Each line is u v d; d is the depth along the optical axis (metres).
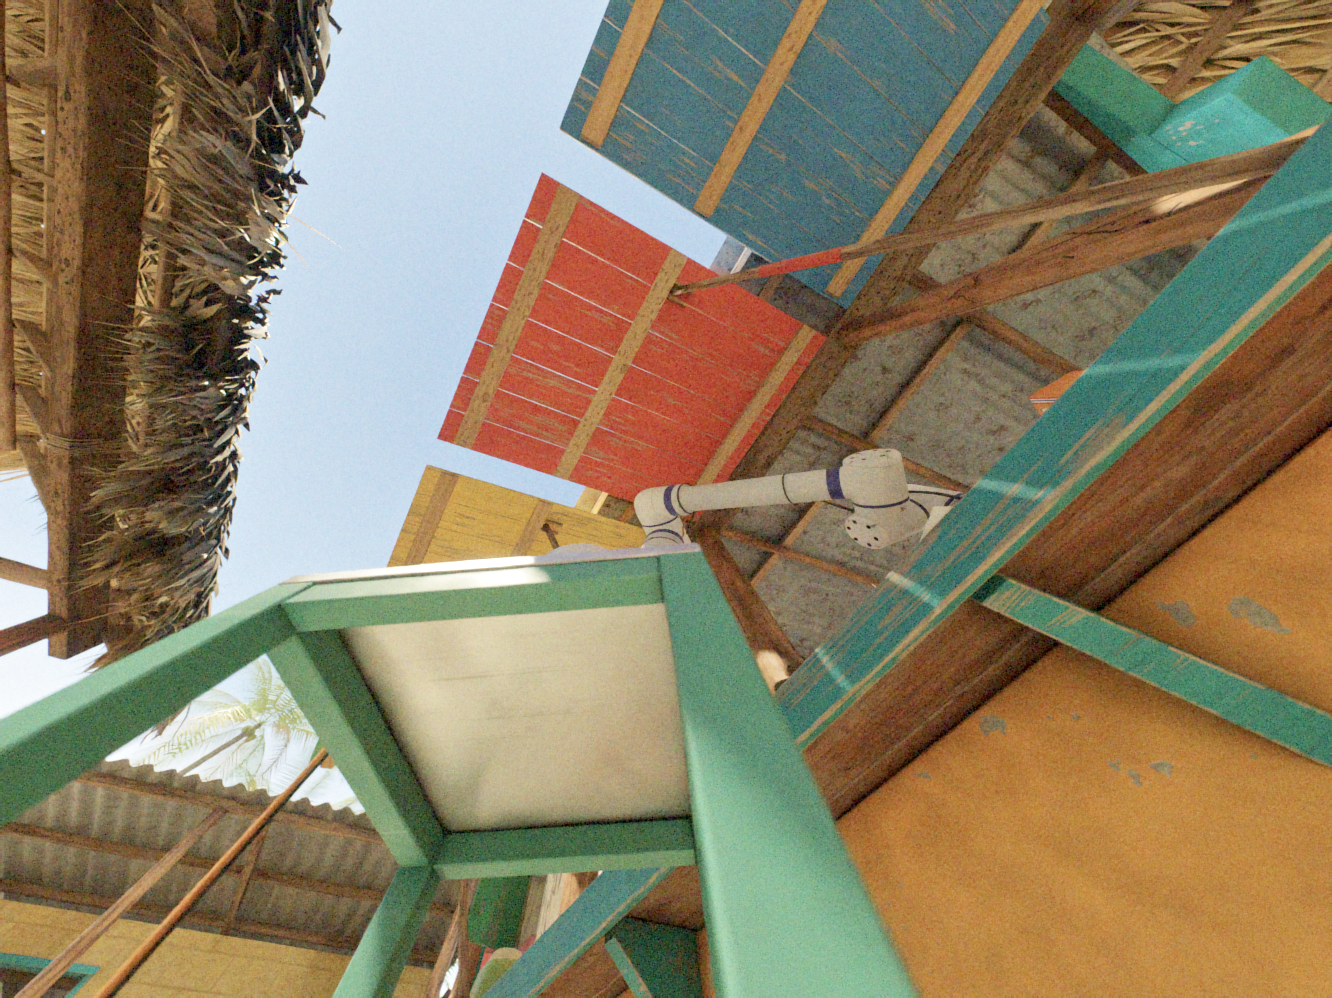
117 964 3.131
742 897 0.074
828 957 0.065
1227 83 1.116
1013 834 0.350
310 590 0.248
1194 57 2.063
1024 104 1.145
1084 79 1.213
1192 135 1.219
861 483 0.720
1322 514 0.291
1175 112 1.222
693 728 0.114
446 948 2.694
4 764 0.130
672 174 1.064
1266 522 0.312
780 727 0.111
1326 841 0.232
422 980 3.645
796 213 1.159
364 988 0.265
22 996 1.983
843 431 1.707
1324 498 0.293
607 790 0.345
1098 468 0.292
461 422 1.268
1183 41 2.122
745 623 0.934
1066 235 0.653
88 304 1.510
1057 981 0.290
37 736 0.138
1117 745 0.322
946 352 1.656
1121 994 0.265
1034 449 0.337
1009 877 0.338
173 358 1.649
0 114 2.640
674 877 0.554
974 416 1.833
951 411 1.823
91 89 1.260
